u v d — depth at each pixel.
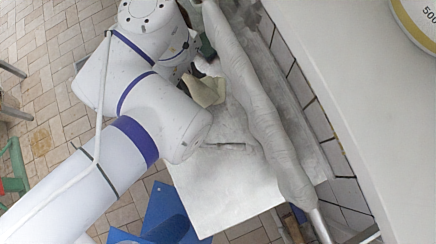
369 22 0.144
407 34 0.140
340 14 0.146
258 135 0.381
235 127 0.893
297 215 1.453
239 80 0.340
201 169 0.867
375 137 0.130
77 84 0.375
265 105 0.310
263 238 1.602
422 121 0.131
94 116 1.792
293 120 0.894
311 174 0.855
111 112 0.397
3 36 1.991
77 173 0.270
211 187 0.854
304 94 0.772
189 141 0.356
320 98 0.150
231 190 0.851
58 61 1.898
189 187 0.855
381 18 0.145
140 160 0.327
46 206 0.236
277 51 0.831
